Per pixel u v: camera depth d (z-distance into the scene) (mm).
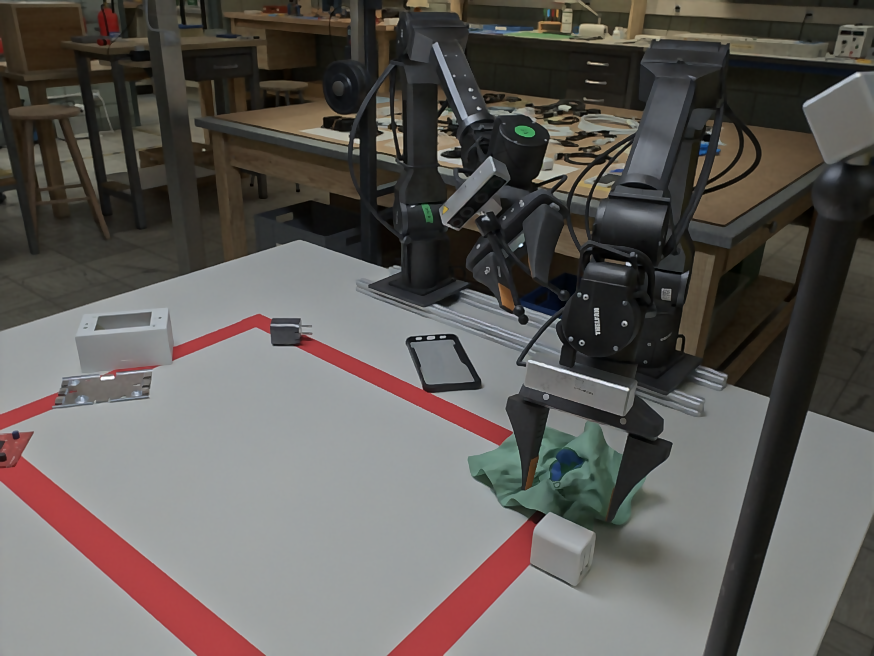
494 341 1130
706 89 748
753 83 4695
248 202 4345
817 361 345
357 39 1826
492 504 782
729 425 936
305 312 1213
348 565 696
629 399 591
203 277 1339
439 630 629
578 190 1907
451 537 734
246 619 634
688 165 876
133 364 1026
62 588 660
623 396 587
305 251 1479
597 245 593
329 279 1347
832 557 724
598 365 638
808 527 763
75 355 1057
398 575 686
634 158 681
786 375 352
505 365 1065
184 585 668
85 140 5774
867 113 285
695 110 832
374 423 918
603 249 594
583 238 1914
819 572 704
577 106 2991
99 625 624
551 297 2338
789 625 645
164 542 717
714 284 1748
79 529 730
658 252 625
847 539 748
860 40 3956
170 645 608
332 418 925
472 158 902
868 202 306
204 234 3796
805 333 340
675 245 658
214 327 1152
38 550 702
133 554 701
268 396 969
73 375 1005
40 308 2922
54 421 902
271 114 2804
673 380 984
